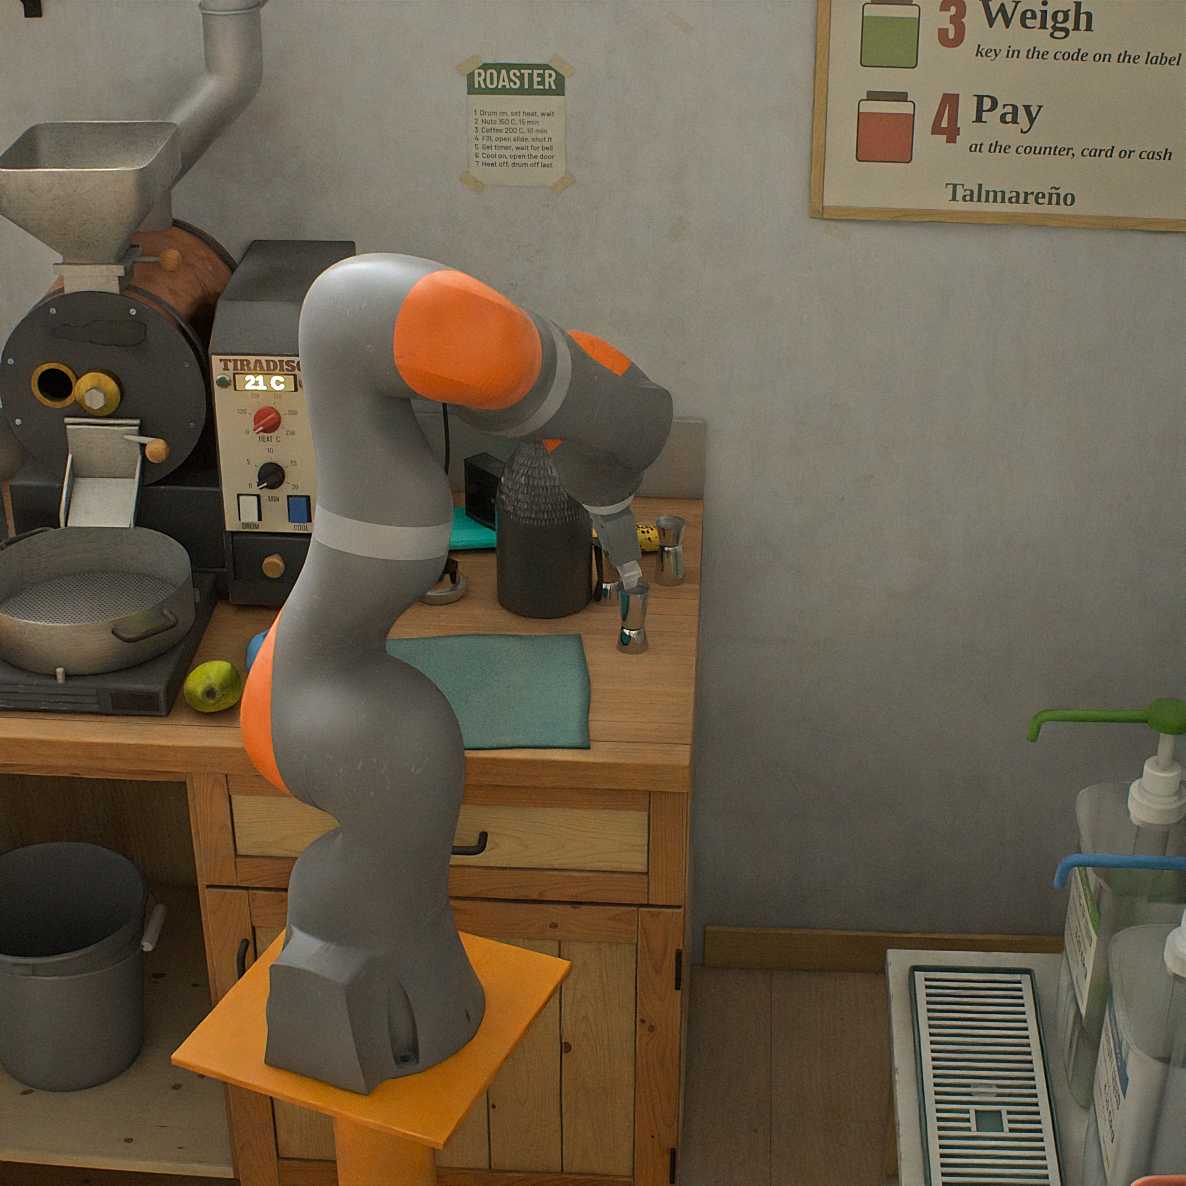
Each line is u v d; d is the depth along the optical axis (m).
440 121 2.938
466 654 2.777
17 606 2.793
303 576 2.204
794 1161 3.175
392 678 2.211
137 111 2.958
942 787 3.389
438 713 2.216
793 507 3.178
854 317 3.031
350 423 2.146
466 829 2.672
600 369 2.367
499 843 2.678
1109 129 2.866
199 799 2.672
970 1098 2.590
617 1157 2.913
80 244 2.662
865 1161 3.173
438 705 2.222
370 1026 2.307
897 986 2.805
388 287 2.095
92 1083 3.128
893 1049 2.700
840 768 3.385
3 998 3.028
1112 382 3.049
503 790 2.634
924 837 3.436
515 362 2.122
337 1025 2.279
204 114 2.835
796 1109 3.274
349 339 2.112
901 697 3.317
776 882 3.496
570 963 2.515
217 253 2.959
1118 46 2.811
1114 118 2.858
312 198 3.003
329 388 2.146
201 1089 3.135
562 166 2.955
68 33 2.910
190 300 2.813
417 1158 2.498
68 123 2.745
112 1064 3.134
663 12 2.845
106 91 2.947
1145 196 2.906
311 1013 2.287
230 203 3.014
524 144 2.944
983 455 3.117
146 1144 3.032
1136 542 3.165
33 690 2.647
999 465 3.122
